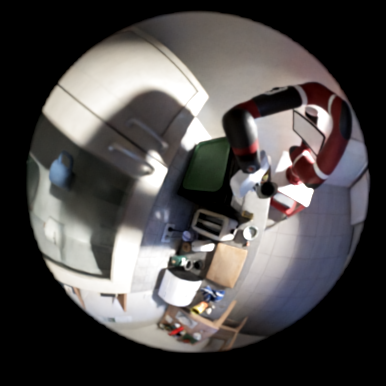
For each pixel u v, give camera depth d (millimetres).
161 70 221
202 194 584
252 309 528
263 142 854
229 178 531
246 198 704
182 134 343
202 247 618
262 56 180
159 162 292
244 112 196
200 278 567
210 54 285
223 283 468
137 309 325
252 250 514
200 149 775
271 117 576
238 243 589
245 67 310
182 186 708
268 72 269
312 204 846
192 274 604
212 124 900
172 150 317
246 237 564
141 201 247
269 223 1176
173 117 312
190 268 628
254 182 347
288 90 151
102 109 130
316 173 243
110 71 93
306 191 511
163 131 290
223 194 511
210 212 615
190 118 366
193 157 753
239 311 598
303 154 339
